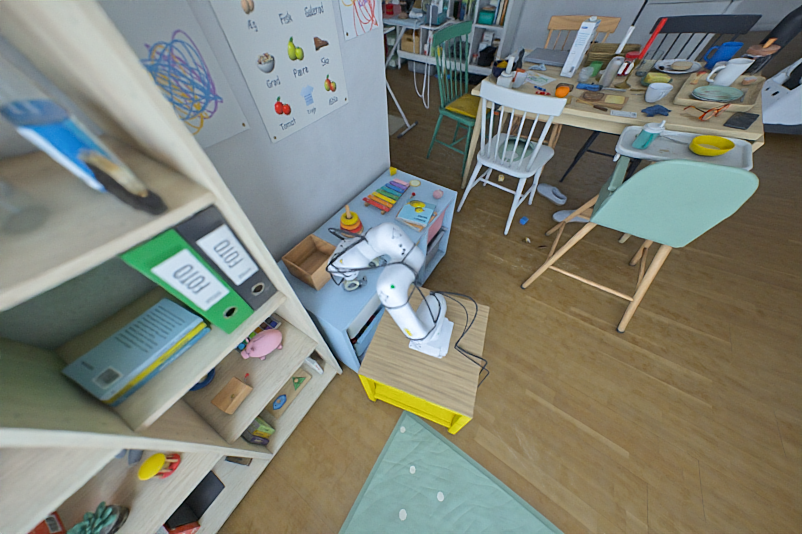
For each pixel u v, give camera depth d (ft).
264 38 2.598
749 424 4.212
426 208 4.298
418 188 4.799
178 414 2.682
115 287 2.409
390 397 3.858
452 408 2.926
